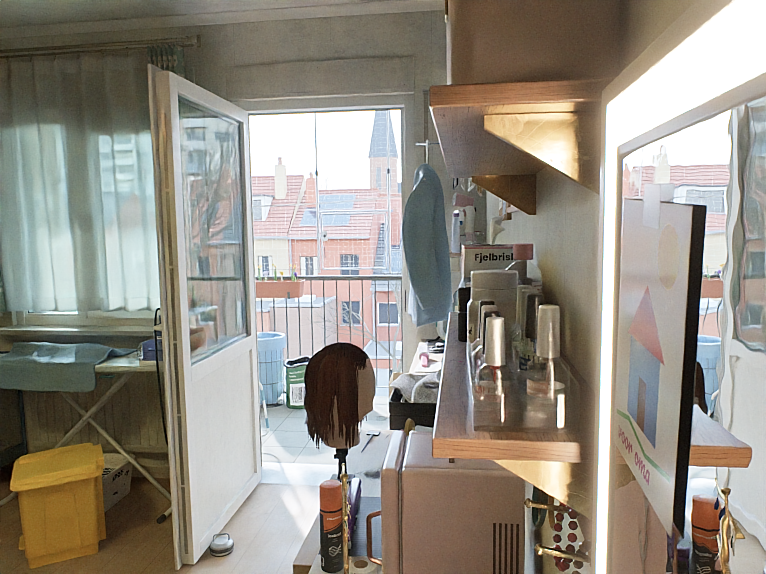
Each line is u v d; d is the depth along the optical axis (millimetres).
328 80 3146
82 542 2661
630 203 313
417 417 2068
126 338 3467
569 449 440
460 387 592
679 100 248
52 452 2799
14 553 2709
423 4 3040
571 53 447
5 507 3164
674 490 249
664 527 260
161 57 3055
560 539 606
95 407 3107
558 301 791
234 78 3210
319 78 3151
